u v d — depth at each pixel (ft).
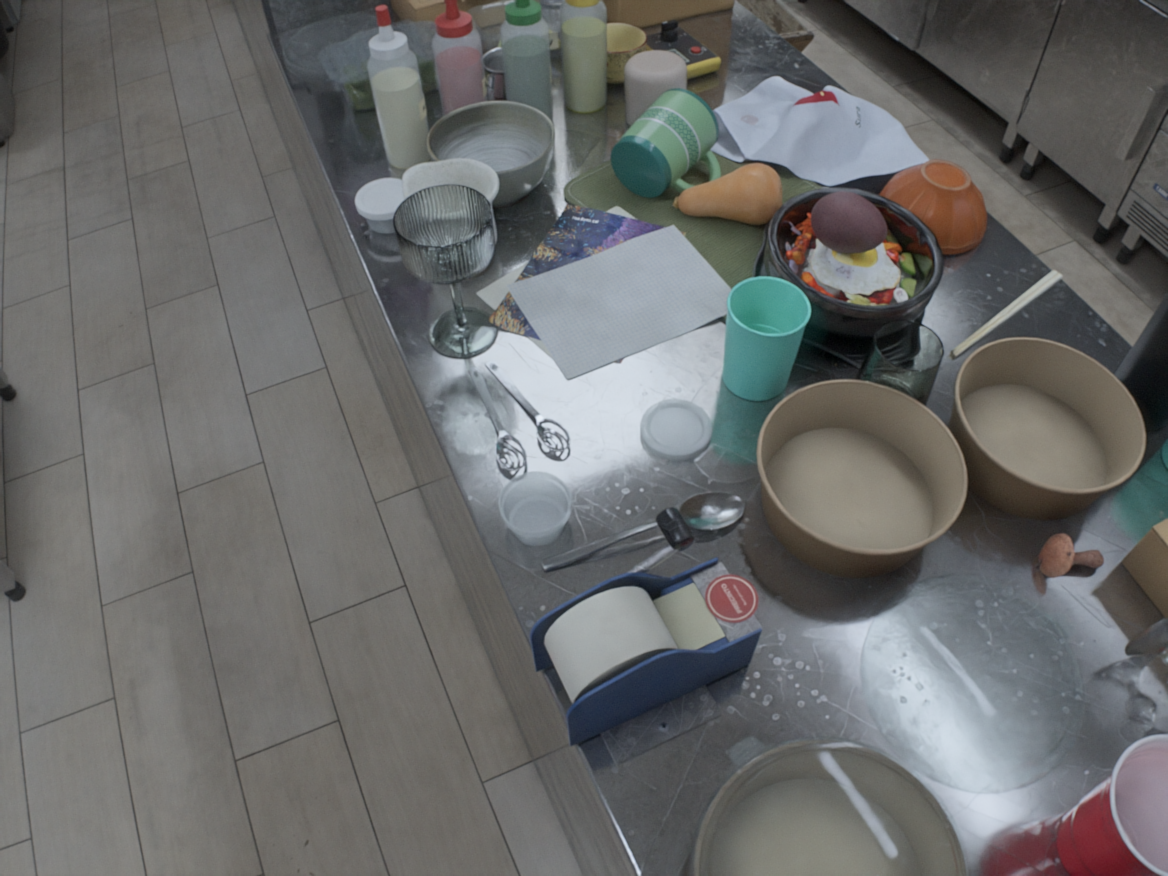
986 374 2.671
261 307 7.159
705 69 3.863
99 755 4.886
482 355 2.879
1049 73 7.066
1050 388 2.676
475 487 2.563
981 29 7.584
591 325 2.940
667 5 4.147
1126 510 2.456
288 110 5.039
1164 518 2.434
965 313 2.958
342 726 5.010
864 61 9.375
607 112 3.733
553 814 4.691
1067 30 6.713
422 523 5.856
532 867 4.519
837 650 2.228
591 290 3.044
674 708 2.137
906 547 2.163
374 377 6.308
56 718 5.023
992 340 2.879
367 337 5.162
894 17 8.488
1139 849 1.852
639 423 2.694
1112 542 2.392
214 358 6.821
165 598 5.531
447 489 3.295
